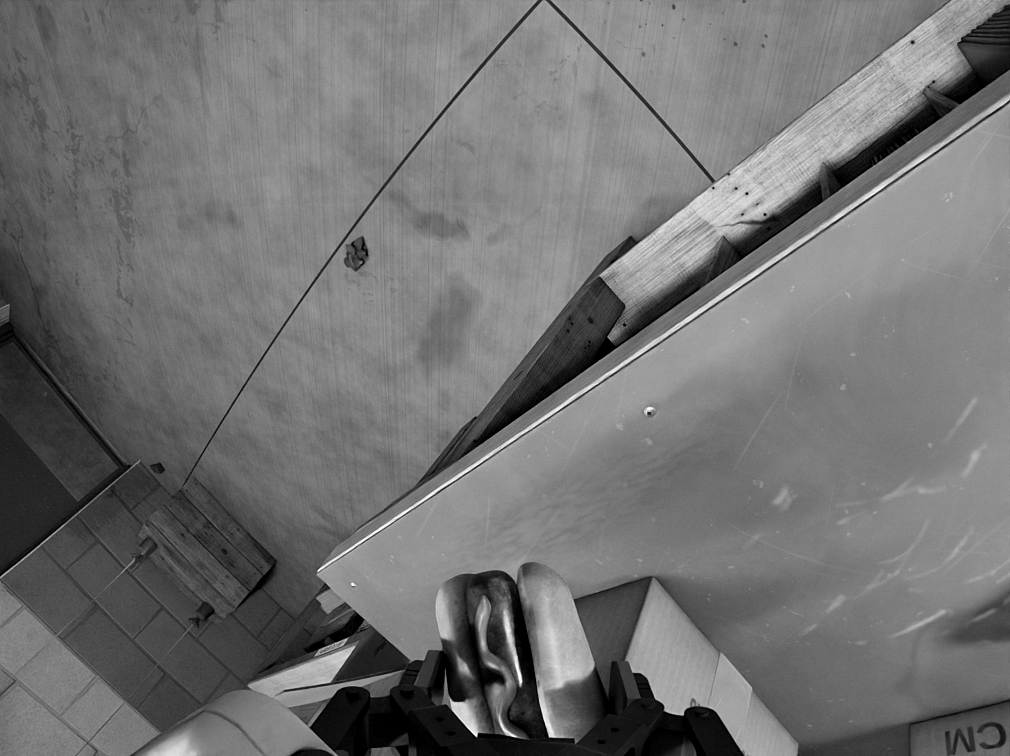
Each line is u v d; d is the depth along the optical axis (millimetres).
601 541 407
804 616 377
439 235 1392
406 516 470
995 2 634
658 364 323
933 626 343
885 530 322
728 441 332
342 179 1405
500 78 1150
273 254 1608
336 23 1196
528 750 178
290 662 1752
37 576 2070
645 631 375
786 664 407
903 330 264
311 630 2756
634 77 1062
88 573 2214
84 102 1582
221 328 1854
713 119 1051
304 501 2170
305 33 1231
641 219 1204
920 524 311
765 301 284
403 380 1668
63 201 1864
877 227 246
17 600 1985
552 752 178
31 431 2438
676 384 325
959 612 330
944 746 361
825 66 928
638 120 1103
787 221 891
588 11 1023
